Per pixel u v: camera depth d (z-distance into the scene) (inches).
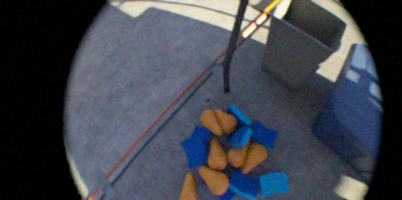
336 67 25.77
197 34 29.62
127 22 32.78
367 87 14.96
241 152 19.31
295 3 19.03
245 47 27.89
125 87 26.19
